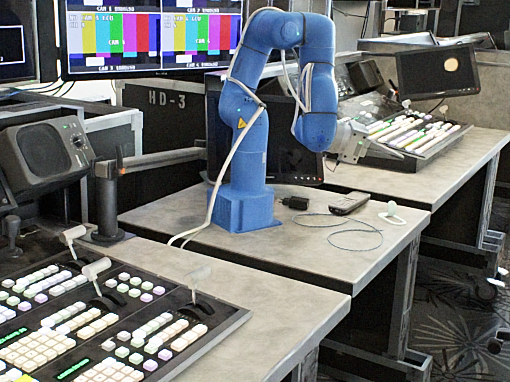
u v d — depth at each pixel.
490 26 5.174
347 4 4.562
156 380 0.875
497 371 2.341
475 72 2.570
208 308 1.051
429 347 2.482
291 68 2.351
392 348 1.902
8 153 1.240
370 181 1.894
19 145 1.245
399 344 1.891
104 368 0.877
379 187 1.839
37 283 1.086
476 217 2.769
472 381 2.274
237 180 1.471
